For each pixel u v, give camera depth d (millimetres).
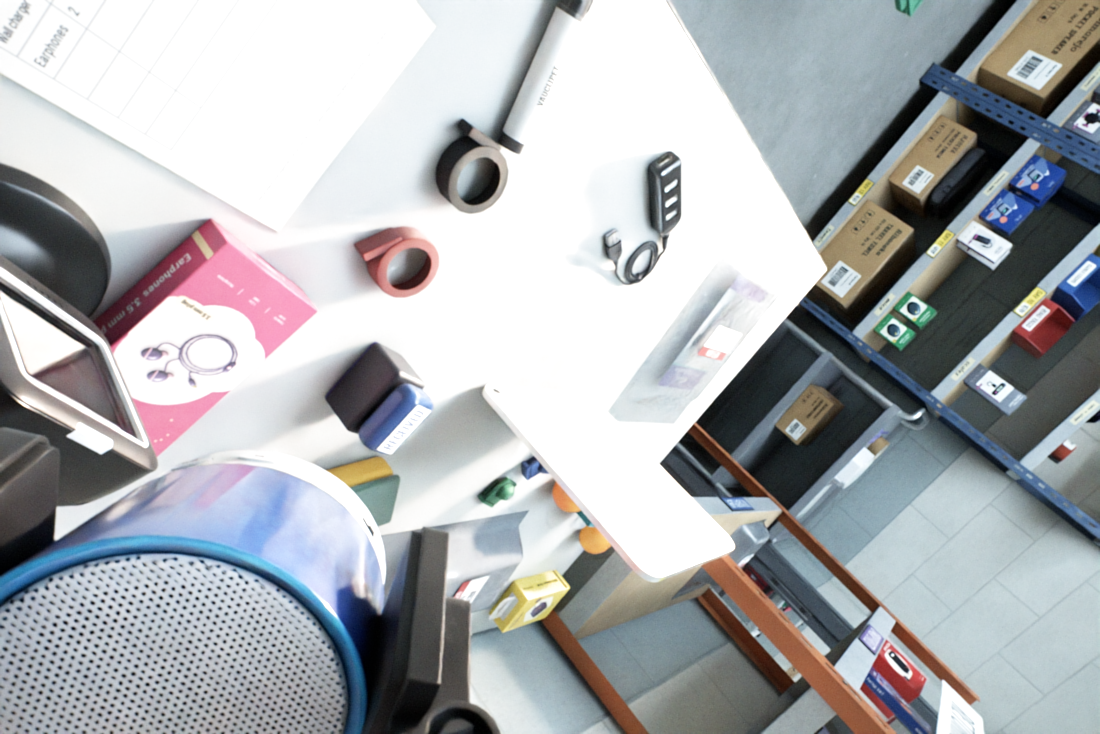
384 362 466
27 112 268
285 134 335
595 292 614
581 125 459
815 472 3066
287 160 345
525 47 389
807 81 2078
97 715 95
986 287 2742
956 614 2736
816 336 3097
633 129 495
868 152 2692
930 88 2646
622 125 484
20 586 89
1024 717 2595
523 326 580
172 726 98
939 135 2536
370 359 472
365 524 146
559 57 389
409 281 459
